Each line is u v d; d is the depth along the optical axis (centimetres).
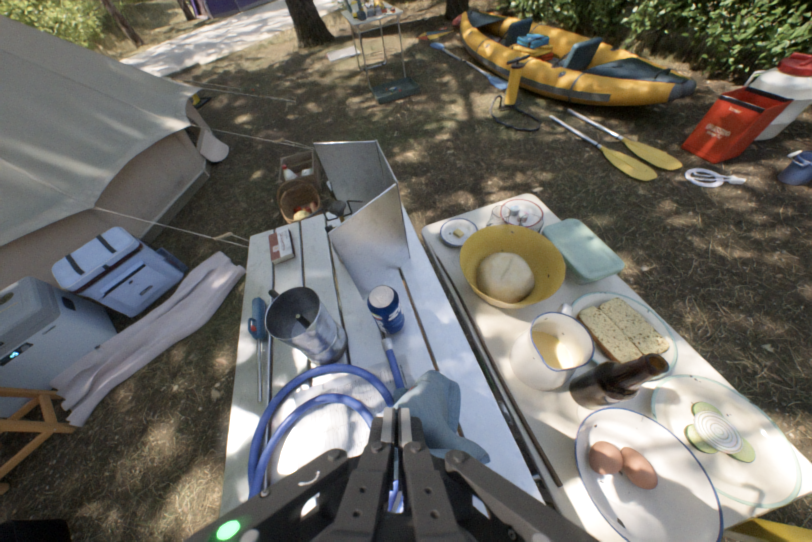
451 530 7.3
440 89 317.5
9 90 173.2
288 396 51.0
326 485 9.9
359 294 63.0
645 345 53.6
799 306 116.8
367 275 57.5
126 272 155.6
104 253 147.6
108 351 154.9
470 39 347.9
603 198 172.8
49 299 139.5
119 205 194.4
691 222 151.2
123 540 102.0
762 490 40.3
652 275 135.5
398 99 317.9
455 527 7.4
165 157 226.5
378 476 9.3
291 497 8.9
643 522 39.9
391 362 50.4
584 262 64.2
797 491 39.5
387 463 10.7
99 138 189.7
